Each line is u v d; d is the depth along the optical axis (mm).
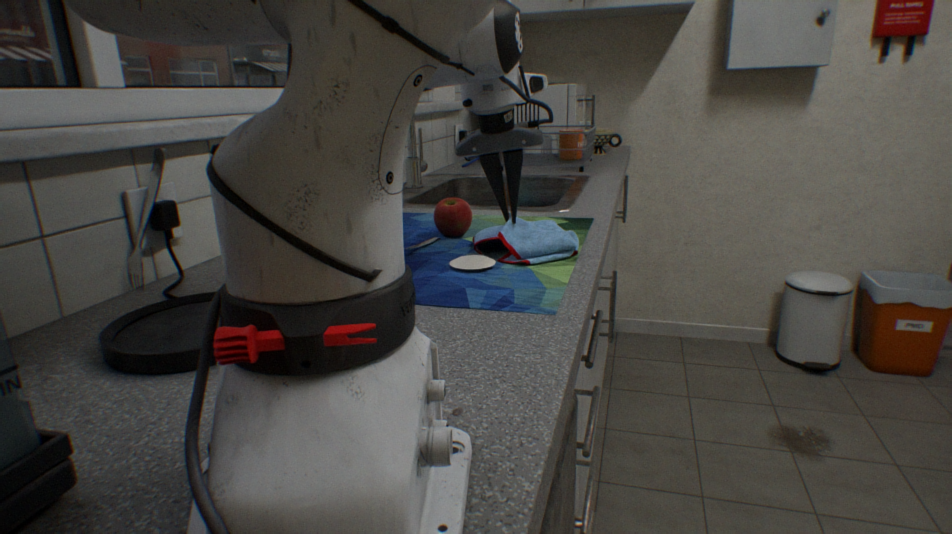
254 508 276
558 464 512
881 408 2135
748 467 1827
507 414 467
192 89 1005
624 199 2202
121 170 778
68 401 507
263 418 301
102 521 360
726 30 2369
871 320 2375
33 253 671
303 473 285
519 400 488
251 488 281
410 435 317
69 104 791
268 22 300
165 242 857
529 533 351
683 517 1623
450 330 635
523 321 654
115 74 857
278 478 283
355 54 282
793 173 2467
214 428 319
